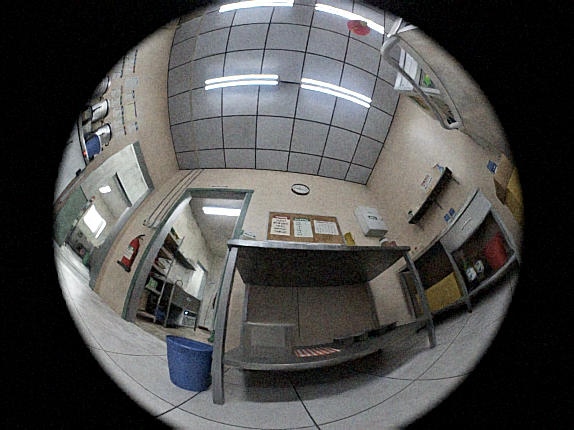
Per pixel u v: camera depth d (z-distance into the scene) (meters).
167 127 1.547
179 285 2.522
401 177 1.728
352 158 2.361
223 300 0.452
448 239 0.644
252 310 0.935
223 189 1.943
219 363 0.276
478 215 0.338
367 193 2.535
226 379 0.376
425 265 1.201
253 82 1.307
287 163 2.484
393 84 1.093
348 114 1.737
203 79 1.124
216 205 3.092
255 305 0.968
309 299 1.058
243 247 0.633
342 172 2.609
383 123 1.740
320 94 1.524
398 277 1.256
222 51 0.785
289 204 1.900
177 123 1.611
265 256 0.695
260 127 1.954
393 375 0.240
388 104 1.433
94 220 1.791
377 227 1.597
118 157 1.183
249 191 1.971
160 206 1.547
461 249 0.660
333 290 1.131
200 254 3.755
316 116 1.819
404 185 1.678
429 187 1.194
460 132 0.467
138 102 0.616
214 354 0.296
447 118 0.452
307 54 0.979
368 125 1.830
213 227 3.684
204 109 1.559
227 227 3.691
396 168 1.821
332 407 0.160
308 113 1.786
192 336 1.364
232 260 0.581
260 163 2.469
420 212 1.286
